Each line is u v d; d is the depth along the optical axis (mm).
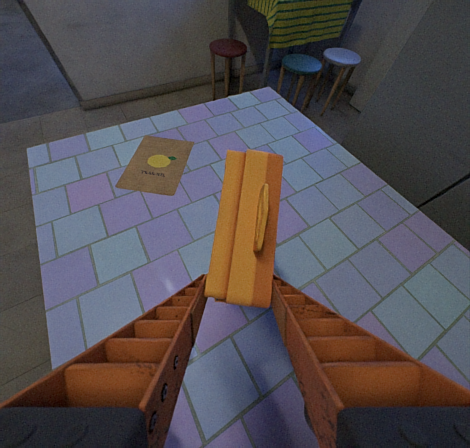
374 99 516
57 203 410
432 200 499
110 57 1595
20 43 2372
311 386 64
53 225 384
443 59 387
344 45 2053
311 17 1418
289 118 608
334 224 421
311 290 348
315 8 1390
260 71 2337
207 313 321
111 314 312
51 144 495
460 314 341
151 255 365
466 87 377
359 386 60
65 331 298
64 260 351
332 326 85
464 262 392
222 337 305
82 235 377
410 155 499
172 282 342
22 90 1886
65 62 1491
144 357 74
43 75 2040
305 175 489
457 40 363
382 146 546
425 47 401
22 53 2251
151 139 523
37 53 2270
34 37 2475
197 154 506
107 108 1816
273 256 129
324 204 447
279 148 535
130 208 413
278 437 253
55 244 365
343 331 85
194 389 272
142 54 1681
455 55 372
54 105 1795
